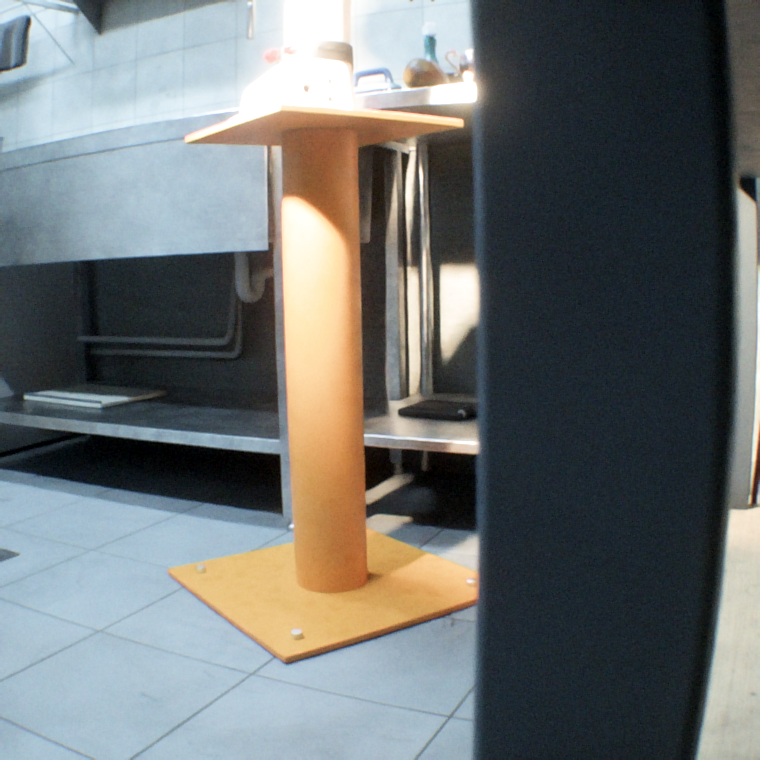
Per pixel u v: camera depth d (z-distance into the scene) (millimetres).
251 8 2062
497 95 138
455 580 1488
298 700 1089
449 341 2259
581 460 140
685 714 137
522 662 150
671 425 133
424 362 2213
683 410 132
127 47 2585
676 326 131
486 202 142
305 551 1445
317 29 1319
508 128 138
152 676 1147
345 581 1445
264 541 1762
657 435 134
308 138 1338
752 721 622
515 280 141
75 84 2701
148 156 1836
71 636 1267
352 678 1154
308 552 1441
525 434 144
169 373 2676
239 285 2115
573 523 142
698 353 130
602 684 144
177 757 935
